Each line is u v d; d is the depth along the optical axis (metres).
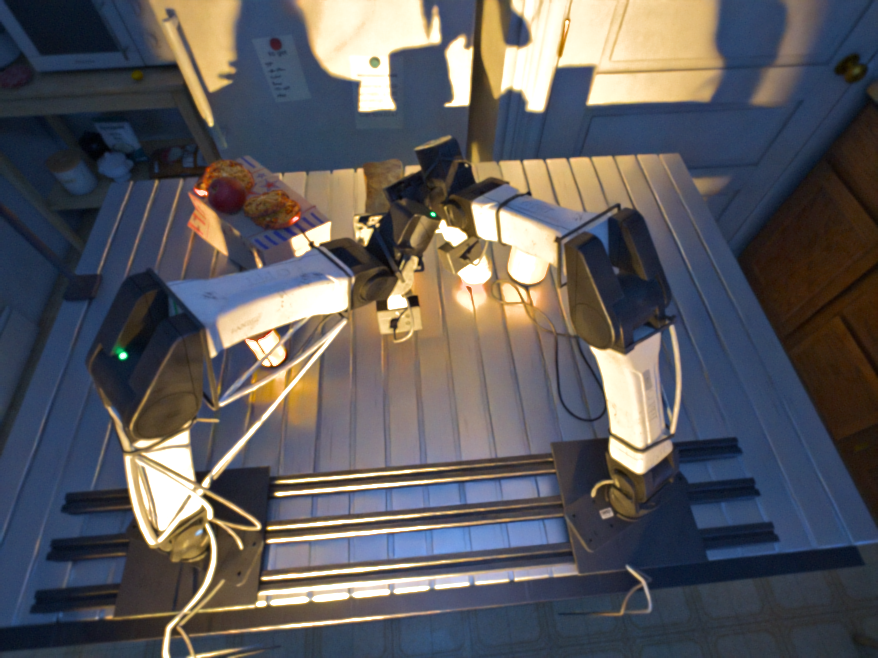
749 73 1.323
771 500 0.765
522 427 0.840
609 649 1.383
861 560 0.721
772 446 0.813
